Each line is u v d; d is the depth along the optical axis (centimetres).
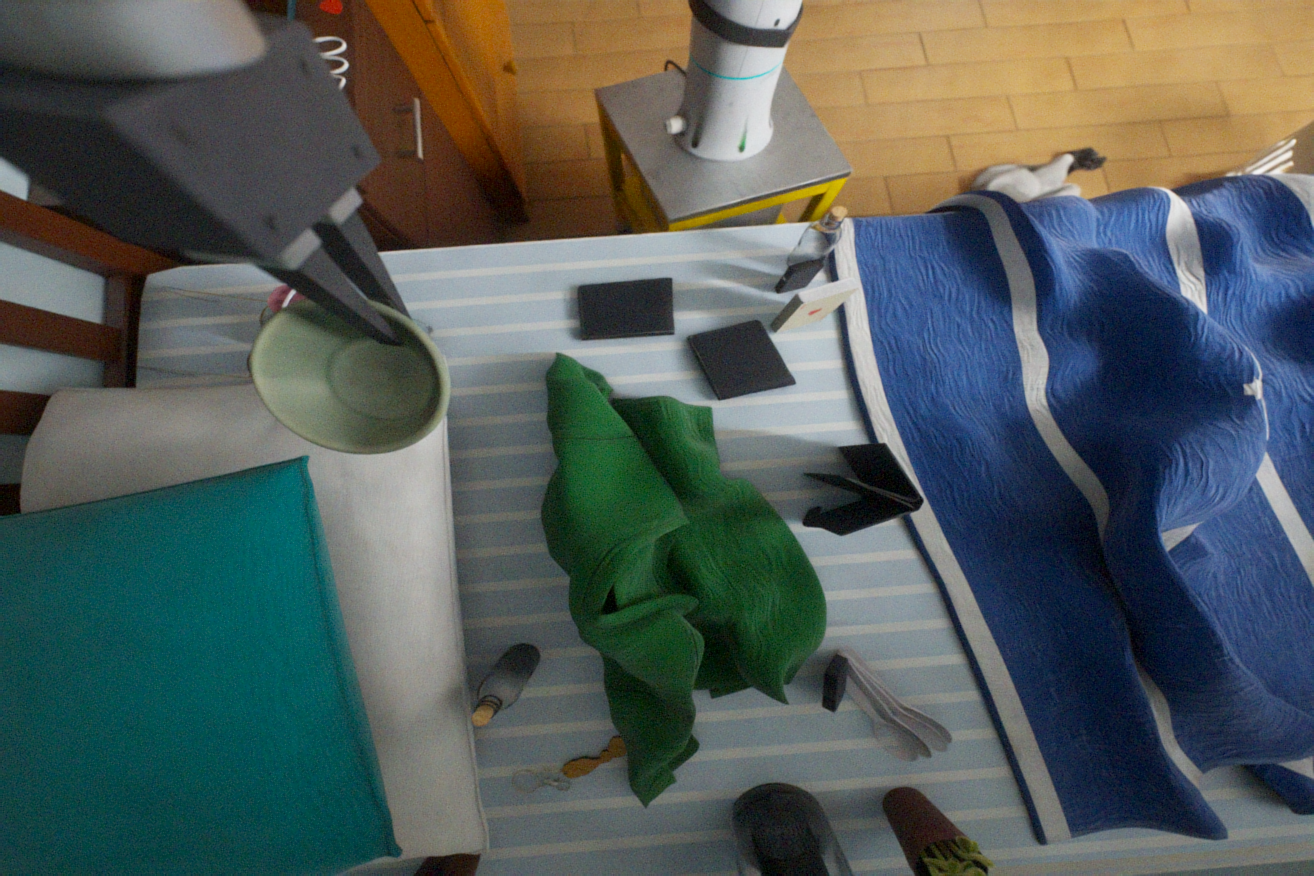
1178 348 39.5
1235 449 35.8
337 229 17.7
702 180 59.9
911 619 41.6
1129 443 39.2
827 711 40.4
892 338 45.4
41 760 19.3
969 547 42.2
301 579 25.7
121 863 19.5
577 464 35.6
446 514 38.0
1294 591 41.7
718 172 60.1
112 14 8.8
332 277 17.9
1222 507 35.8
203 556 23.0
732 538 41.0
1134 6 113.1
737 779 39.7
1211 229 44.4
